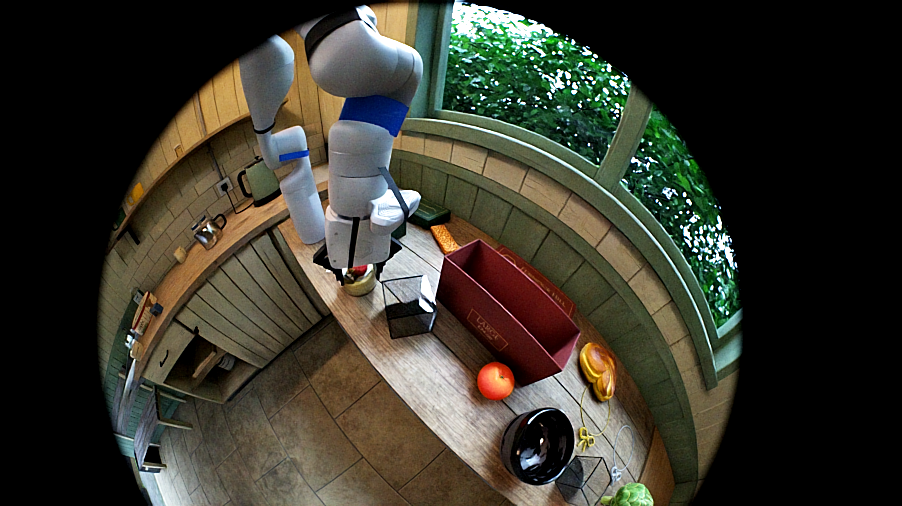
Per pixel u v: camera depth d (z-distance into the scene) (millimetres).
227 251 433
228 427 821
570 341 257
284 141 195
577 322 394
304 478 790
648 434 230
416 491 831
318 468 837
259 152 485
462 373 322
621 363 345
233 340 692
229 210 589
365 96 77
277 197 592
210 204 455
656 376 239
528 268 417
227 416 855
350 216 189
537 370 256
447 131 334
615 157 137
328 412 1011
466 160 388
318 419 981
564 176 234
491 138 282
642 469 183
